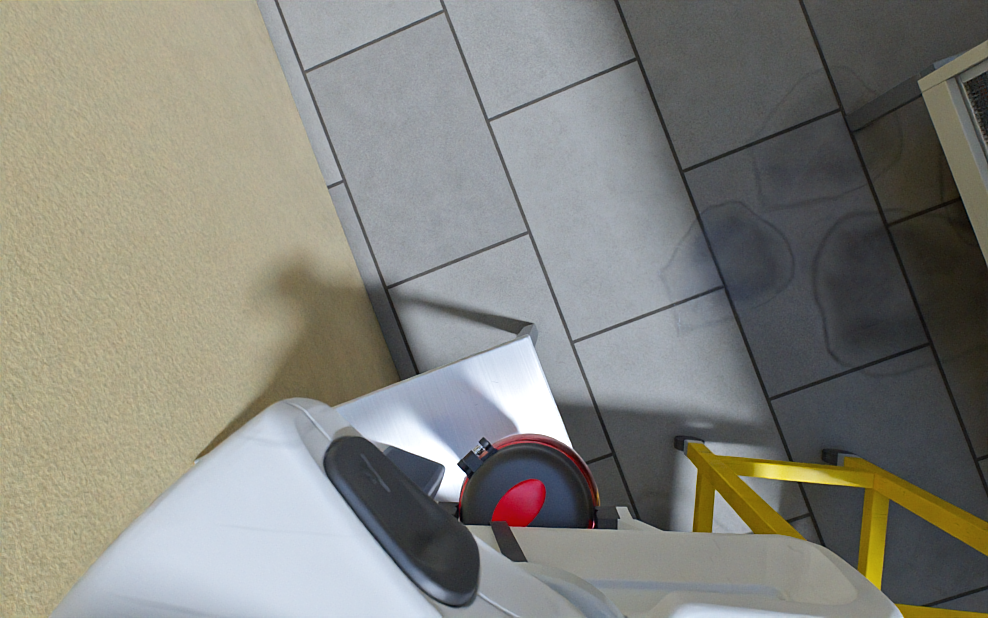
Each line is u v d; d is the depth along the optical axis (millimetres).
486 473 225
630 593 155
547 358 1386
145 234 670
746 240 1334
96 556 461
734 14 1320
